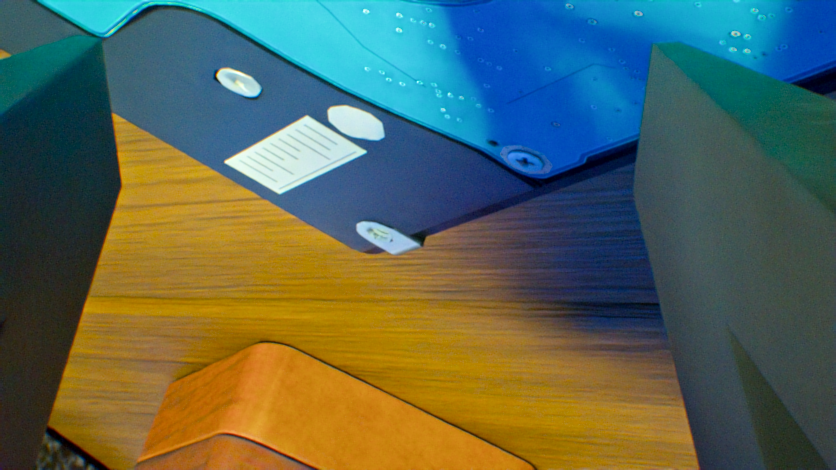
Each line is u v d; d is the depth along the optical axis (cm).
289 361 23.3
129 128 17.9
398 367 22.7
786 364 6.0
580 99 12.6
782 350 6.0
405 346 21.7
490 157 14.1
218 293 22.3
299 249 19.6
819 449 5.6
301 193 16.2
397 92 13.5
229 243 20.3
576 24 11.6
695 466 22.3
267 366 23.2
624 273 17.0
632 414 21.2
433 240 18.0
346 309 21.4
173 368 26.8
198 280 22.1
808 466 6.3
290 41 13.3
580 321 18.8
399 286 19.7
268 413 22.9
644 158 8.2
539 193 14.5
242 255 20.5
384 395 23.9
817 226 5.5
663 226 7.8
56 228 7.4
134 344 26.2
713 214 6.9
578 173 13.9
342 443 23.3
